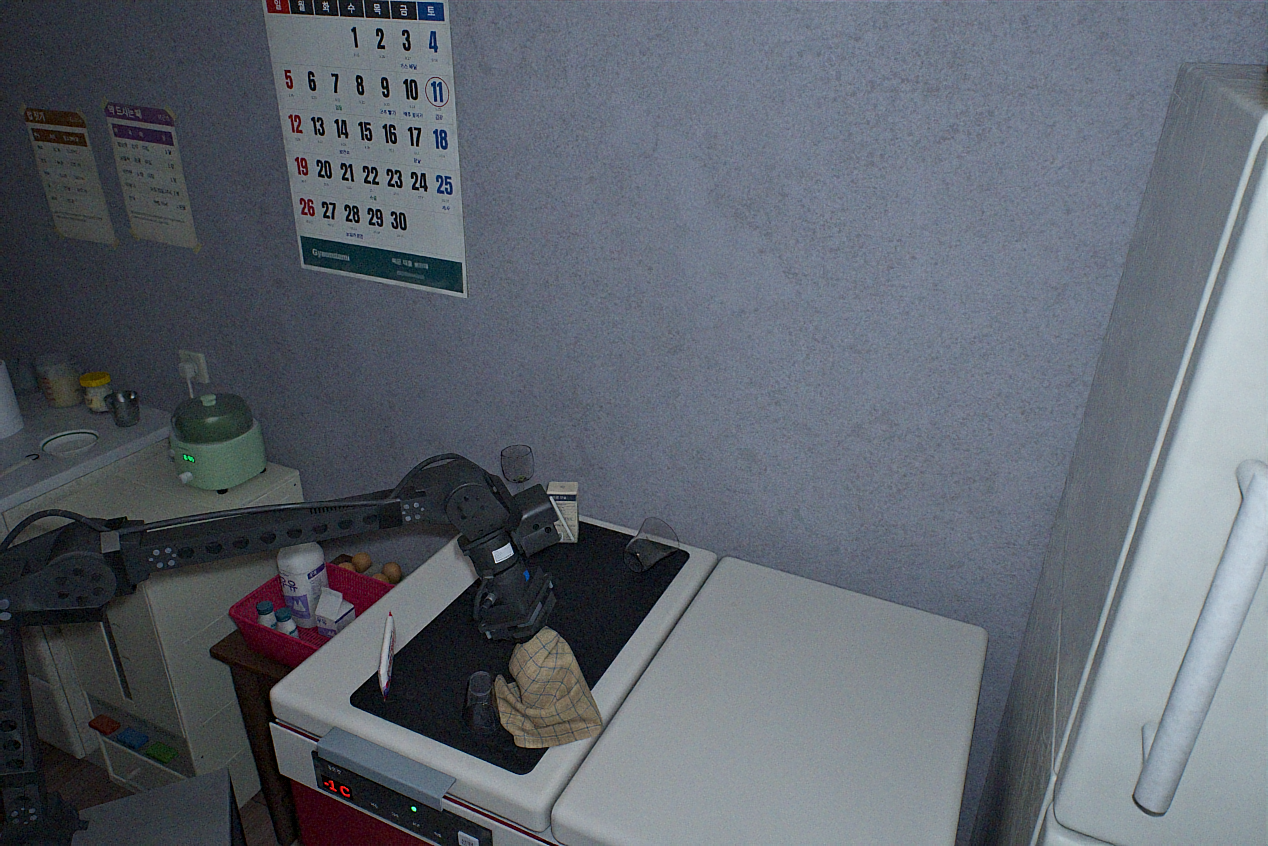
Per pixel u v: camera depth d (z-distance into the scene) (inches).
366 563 79.28
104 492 77.54
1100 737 26.41
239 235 74.47
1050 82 45.05
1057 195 46.91
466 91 59.73
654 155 55.73
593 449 67.18
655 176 56.26
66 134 78.64
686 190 55.73
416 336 70.41
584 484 68.95
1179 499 22.78
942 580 58.79
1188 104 35.07
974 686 49.77
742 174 53.77
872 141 49.81
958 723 47.07
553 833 42.01
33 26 75.12
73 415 86.74
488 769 43.46
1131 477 27.80
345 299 72.14
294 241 72.03
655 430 64.01
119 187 78.52
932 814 41.75
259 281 75.63
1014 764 44.21
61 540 35.34
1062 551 43.89
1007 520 55.20
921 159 49.08
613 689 48.70
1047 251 48.18
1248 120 22.49
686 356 60.47
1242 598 20.78
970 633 53.85
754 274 55.98
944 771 44.10
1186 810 26.15
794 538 62.52
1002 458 53.77
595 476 68.15
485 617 42.86
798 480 60.52
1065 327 49.31
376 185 65.88
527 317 64.96
